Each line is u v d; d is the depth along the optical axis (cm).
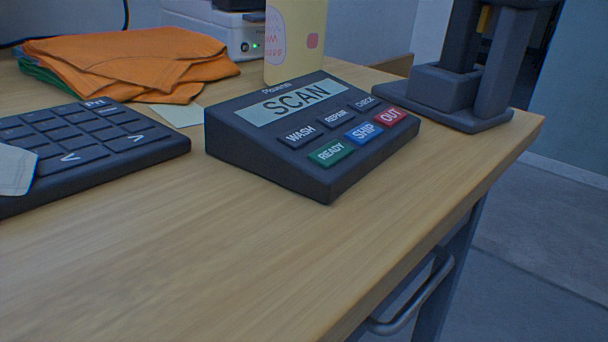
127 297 20.8
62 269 22.1
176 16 63.9
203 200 28.8
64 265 22.3
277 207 28.8
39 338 18.4
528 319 143.3
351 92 42.2
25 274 21.6
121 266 22.6
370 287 23.0
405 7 142.2
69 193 27.6
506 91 44.1
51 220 25.5
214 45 53.7
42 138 31.3
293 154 30.4
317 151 31.0
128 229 25.4
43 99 42.0
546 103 236.5
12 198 25.0
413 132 40.1
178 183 30.4
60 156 29.2
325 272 23.5
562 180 237.0
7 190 25.1
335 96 40.5
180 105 43.3
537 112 240.8
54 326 19.0
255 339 19.3
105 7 67.5
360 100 40.3
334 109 37.5
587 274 166.8
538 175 239.9
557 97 232.1
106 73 43.4
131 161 30.4
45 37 61.3
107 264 22.7
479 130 43.4
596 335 139.6
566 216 203.6
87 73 43.2
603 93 218.2
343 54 124.0
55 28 63.1
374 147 34.1
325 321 20.5
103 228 25.3
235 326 19.8
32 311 19.6
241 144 31.9
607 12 206.7
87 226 25.3
